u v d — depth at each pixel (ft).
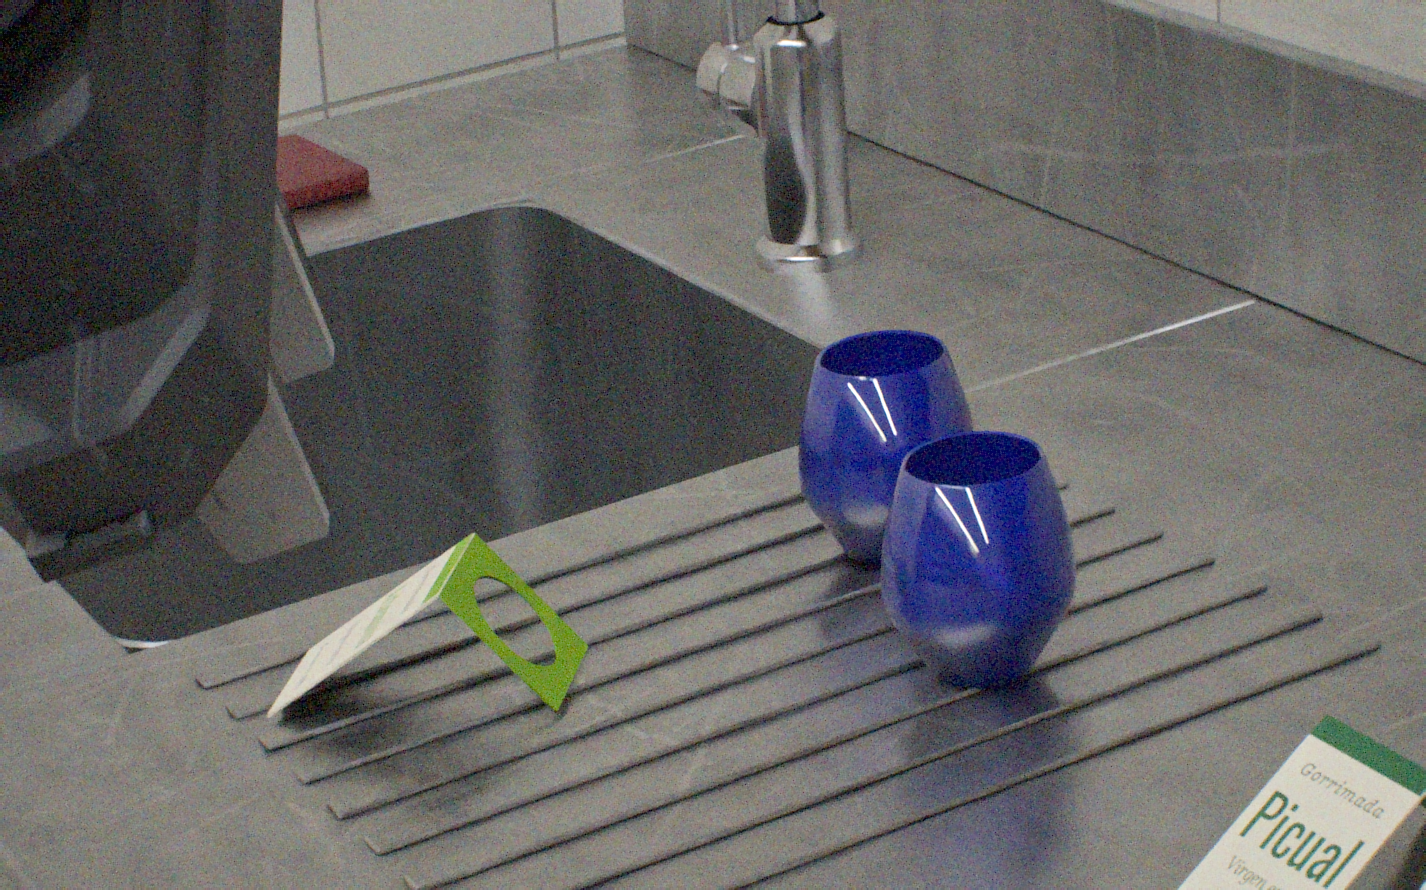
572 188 5.925
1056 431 4.664
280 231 2.202
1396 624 4.002
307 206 5.978
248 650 4.261
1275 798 3.440
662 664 4.102
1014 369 4.899
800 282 5.344
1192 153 5.155
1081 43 5.369
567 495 5.957
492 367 5.948
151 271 1.943
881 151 5.943
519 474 5.992
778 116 5.345
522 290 5.924
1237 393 4.727
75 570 1.993
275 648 4.236
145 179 1.919
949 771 3.772
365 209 5.933
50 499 1.967
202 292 1.955
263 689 4.150
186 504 1.982
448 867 3.664
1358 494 4.363
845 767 3.806
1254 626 4.014
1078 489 4.470
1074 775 3.734
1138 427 4.648
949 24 5.705
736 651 4.115
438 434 5.919
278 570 5.813
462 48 6.691
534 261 5.905
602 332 5.745
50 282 1.936
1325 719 3.478
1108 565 4.238
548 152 6.141
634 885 3.605
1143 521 4.352
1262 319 4.986
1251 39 4.994
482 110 6.442
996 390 4.829
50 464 1.947
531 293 5.921
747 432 5.334
